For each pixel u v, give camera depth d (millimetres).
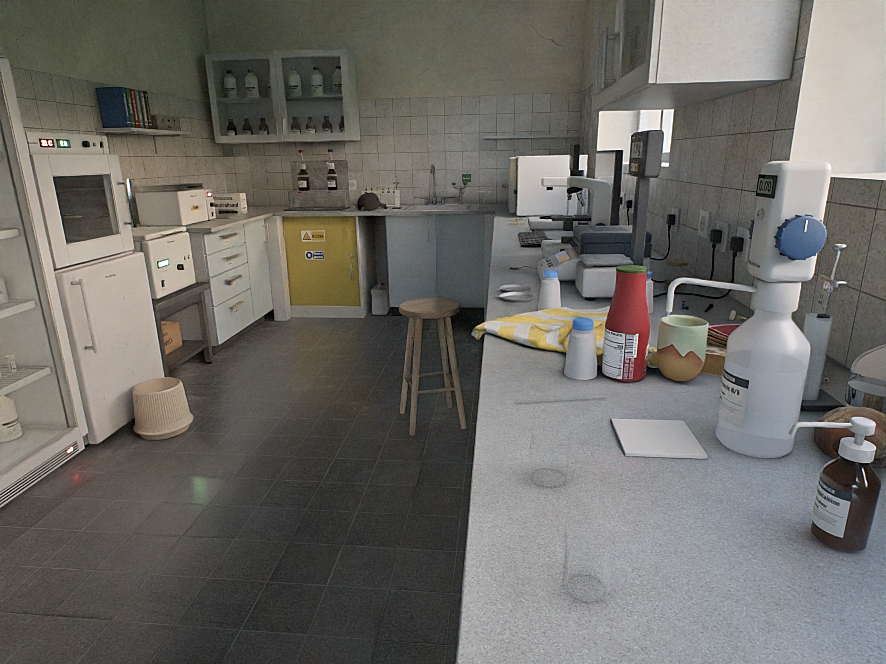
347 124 4768
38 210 2361
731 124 1672
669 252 2262
